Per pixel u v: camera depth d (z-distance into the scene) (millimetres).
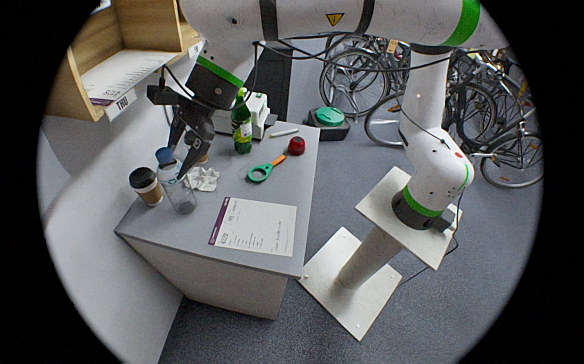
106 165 477
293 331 1033
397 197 708
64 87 236
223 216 589
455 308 1143
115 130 485
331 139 2072
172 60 415
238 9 258
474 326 1061
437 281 1255
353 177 1793
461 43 298
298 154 776
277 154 778
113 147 489
